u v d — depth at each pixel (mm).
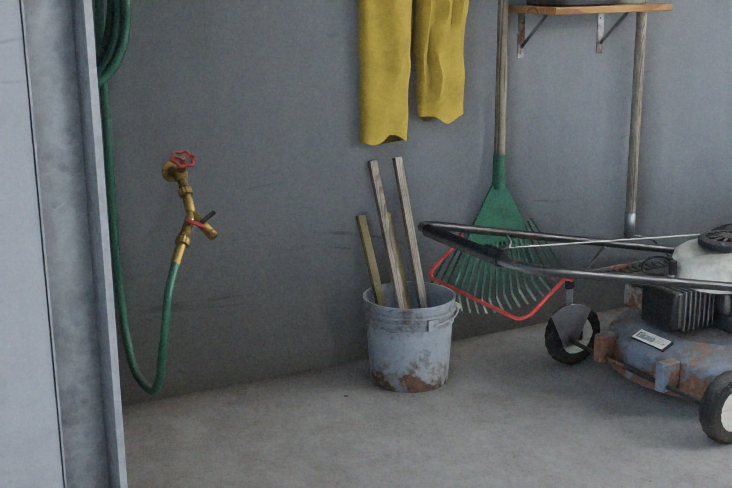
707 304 2684
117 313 2656
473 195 3087
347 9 2766
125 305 2632
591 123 3234
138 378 2594
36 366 1616
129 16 2358
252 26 2655
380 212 2867
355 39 2797
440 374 2810
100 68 2383
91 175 1621
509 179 3135
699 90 3412
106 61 2383
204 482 2315
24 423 1627
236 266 2781
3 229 1547
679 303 2645
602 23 3164
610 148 3291
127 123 2561
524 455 2428
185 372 2781
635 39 3170
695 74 3388
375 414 2657
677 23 3305
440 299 2911
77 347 1718
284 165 2781
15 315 1584
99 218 1611
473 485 2290
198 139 2654
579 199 3279
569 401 2725
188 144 2645
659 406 2689
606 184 3316
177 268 2458
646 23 3247
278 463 2400
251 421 2623
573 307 2879
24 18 1492
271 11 2669
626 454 2428
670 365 2569
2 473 1629
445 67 2826
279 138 2757
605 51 3197
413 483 2301
